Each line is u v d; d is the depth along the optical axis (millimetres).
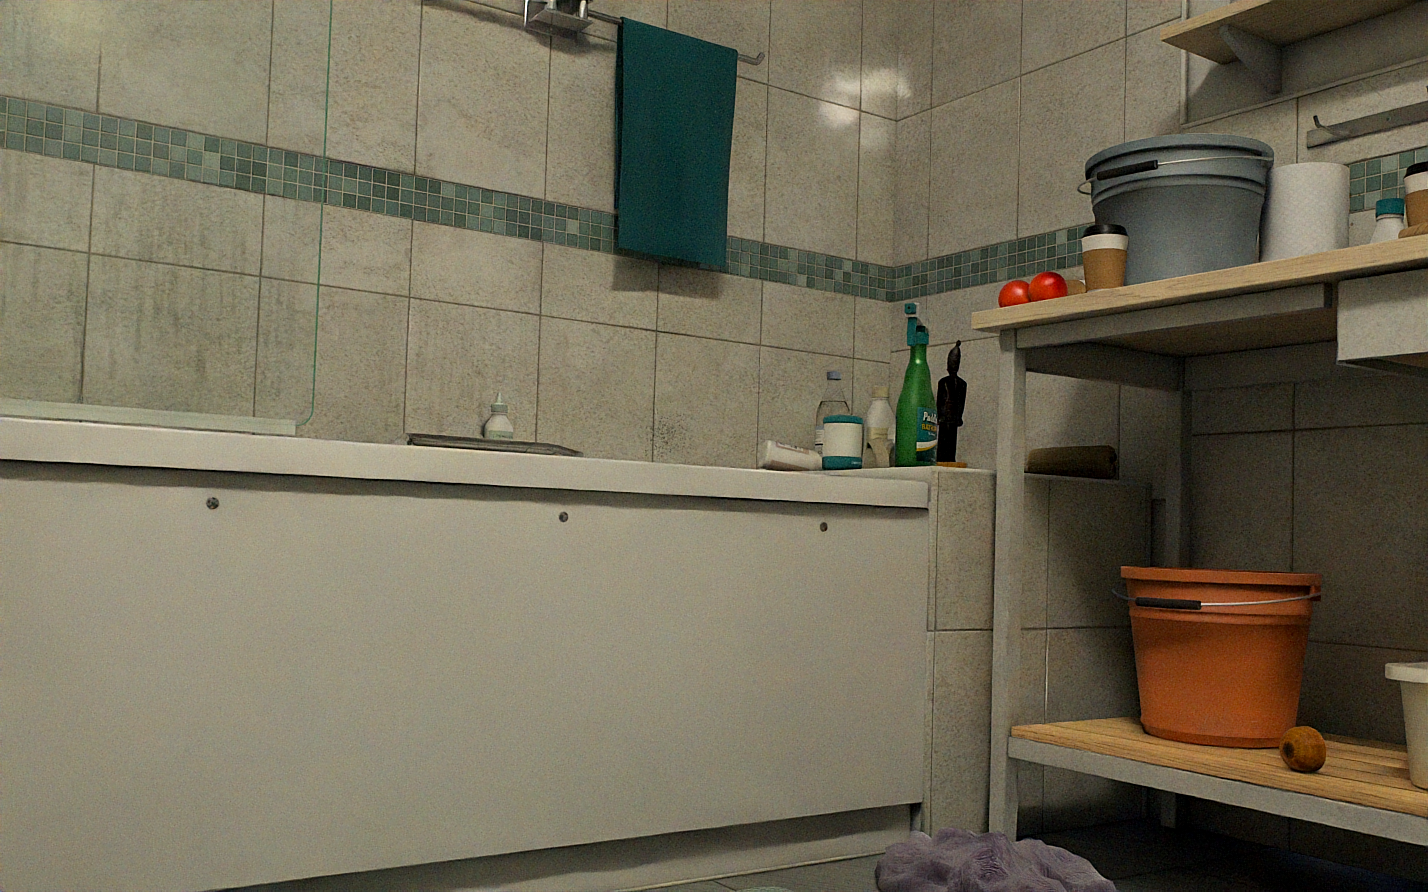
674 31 2516
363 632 1438
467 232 2260
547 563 1570
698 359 2534
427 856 1476
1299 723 1994
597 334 2406
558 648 1576
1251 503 2081
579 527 1596
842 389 2743
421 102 2216
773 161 2649
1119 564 2186
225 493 1357
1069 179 2431
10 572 1242
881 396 2692
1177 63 2243
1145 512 2228
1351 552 1939
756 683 1746
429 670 1481
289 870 1387
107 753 1287
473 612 1514
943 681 1946
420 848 1471
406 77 2202
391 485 1460
